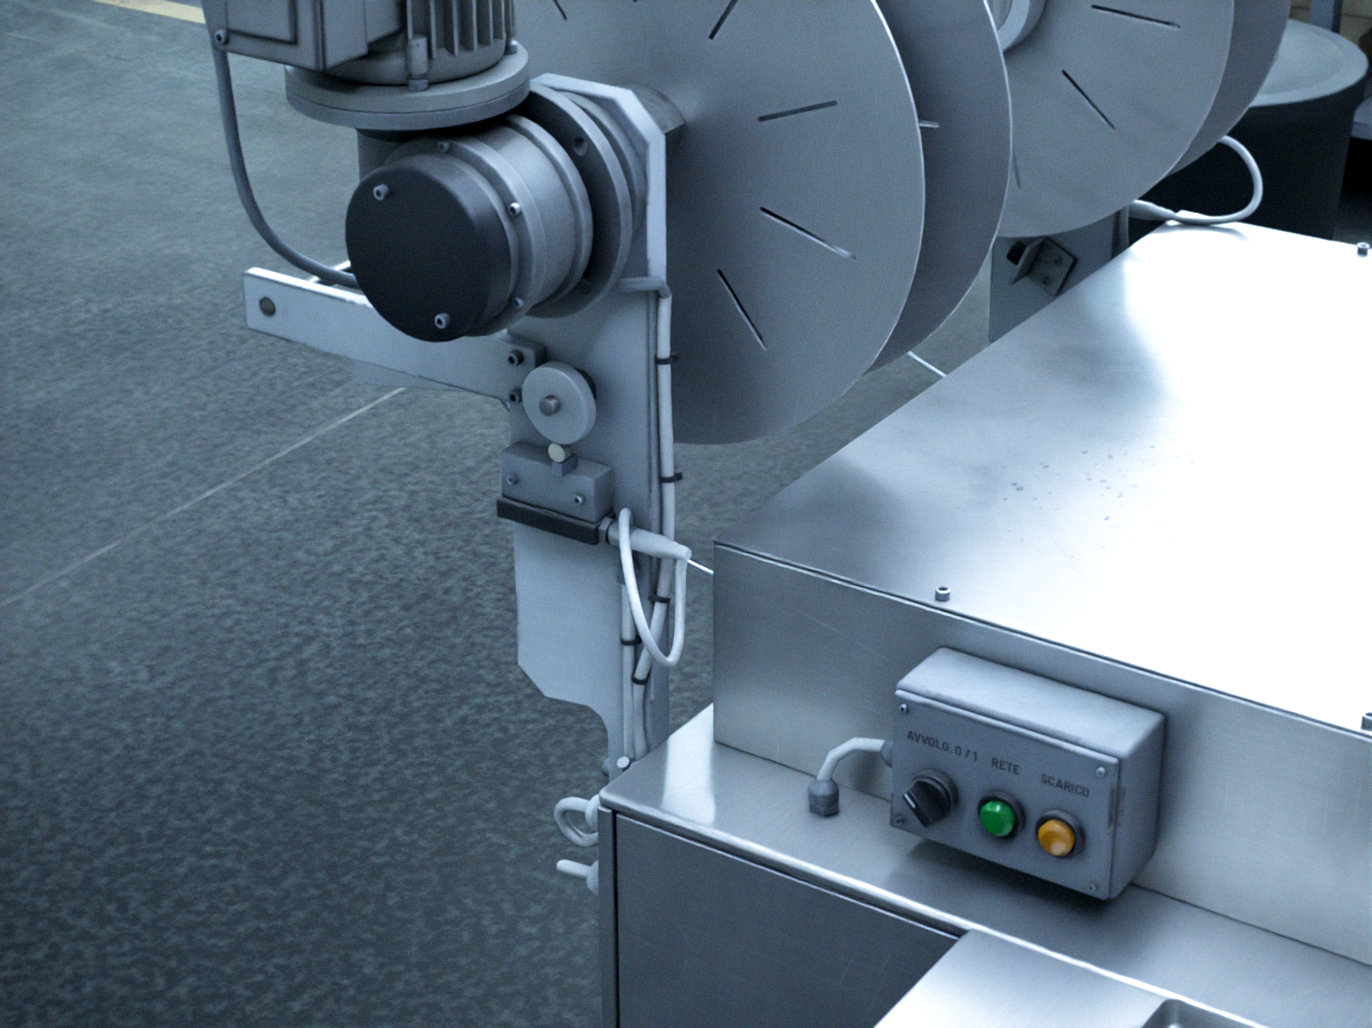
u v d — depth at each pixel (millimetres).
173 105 5839
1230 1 1939
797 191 1656
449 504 4119
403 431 4353
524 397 1697
